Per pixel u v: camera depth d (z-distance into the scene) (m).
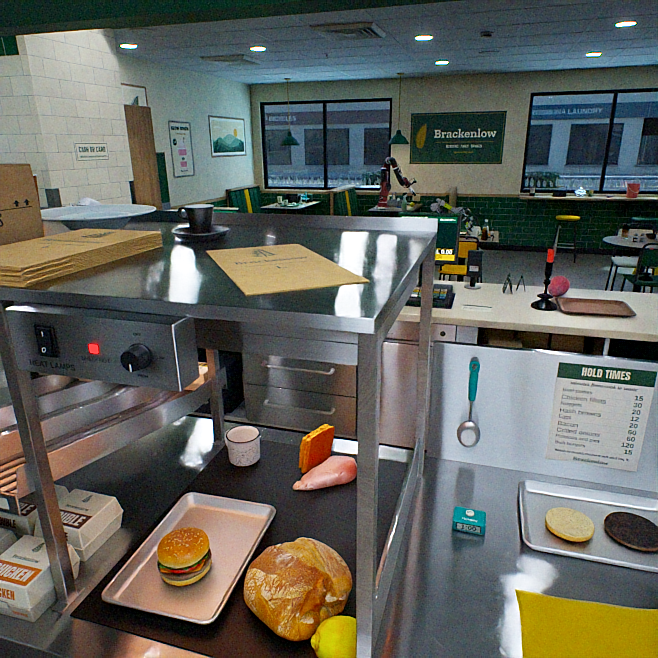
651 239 5.523
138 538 1.164
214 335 0.790
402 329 2.722
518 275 7.219
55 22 1.390
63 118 3.102
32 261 0.790
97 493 1.188
